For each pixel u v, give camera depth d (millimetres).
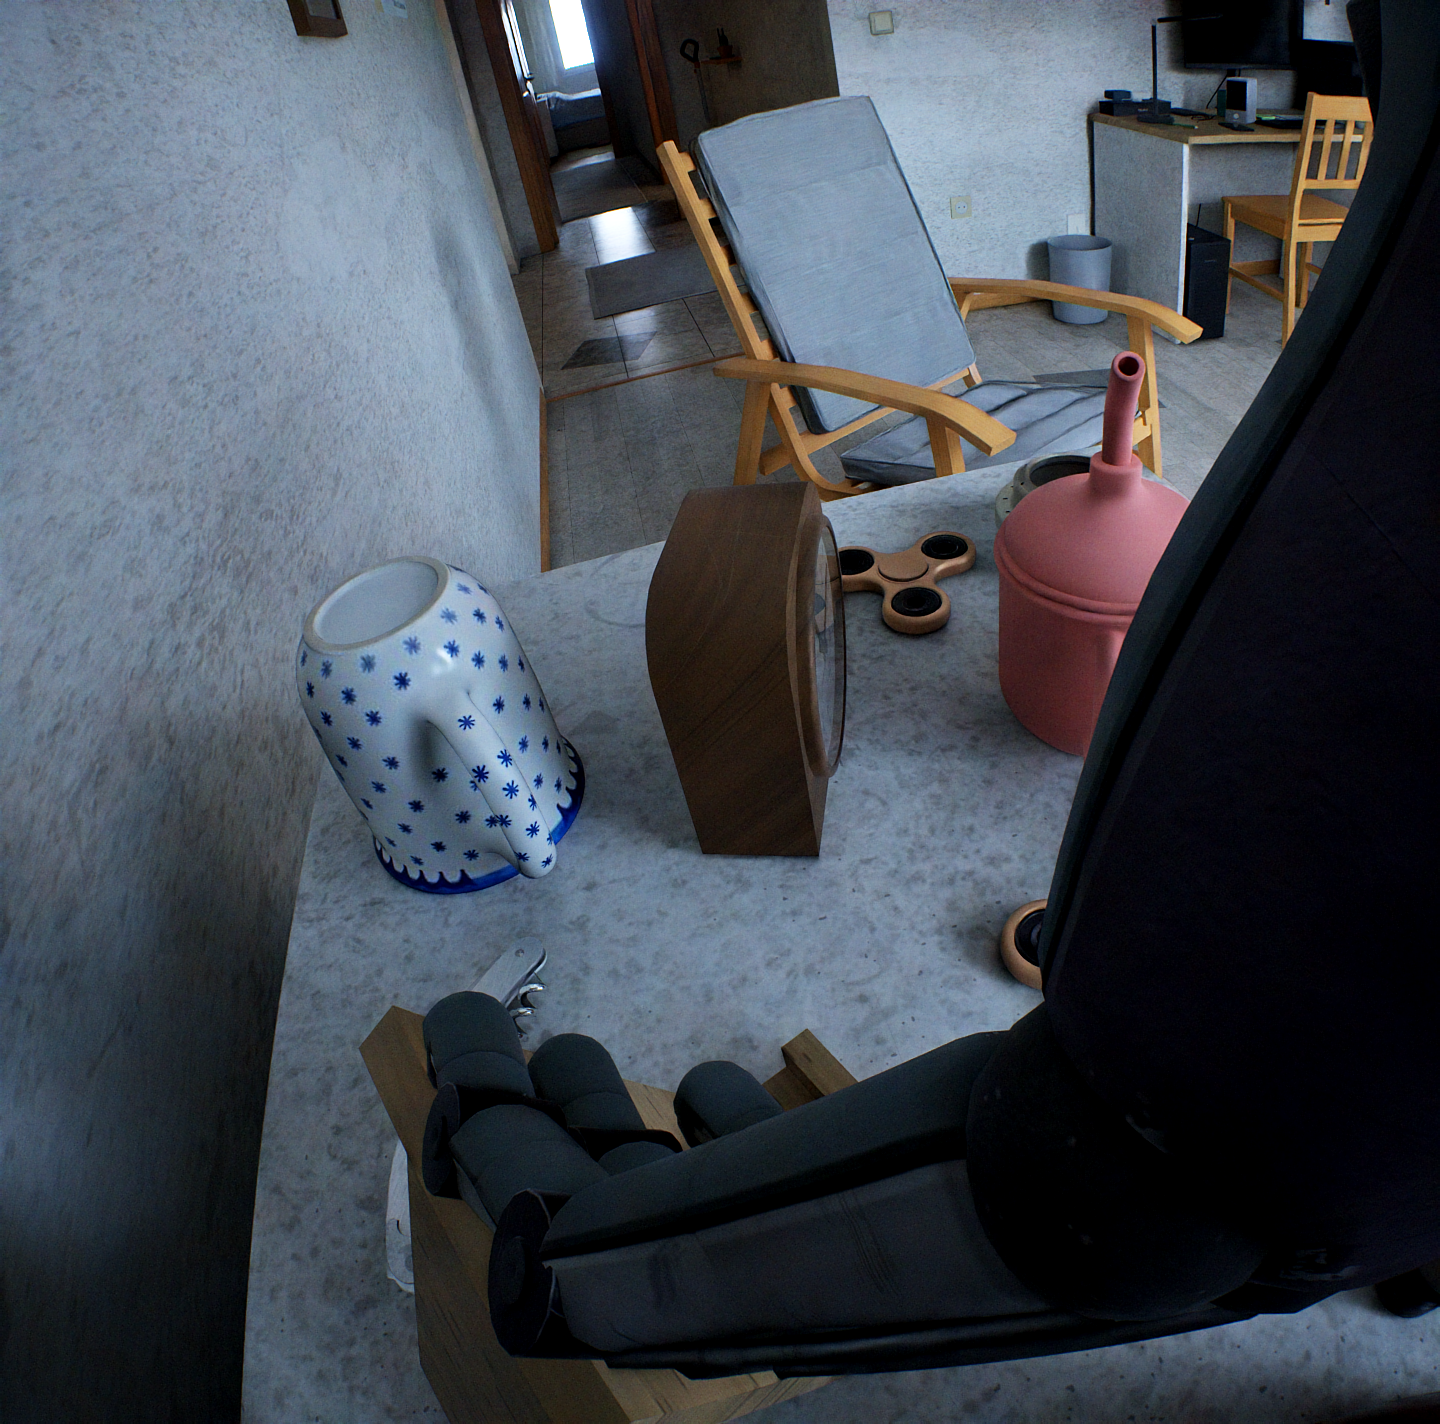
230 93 707
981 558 419
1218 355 2734
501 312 2560
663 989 278
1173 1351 172
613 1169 106
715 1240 50
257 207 756
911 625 380
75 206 441
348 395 967
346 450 927
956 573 409
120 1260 309
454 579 290
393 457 1110
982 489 465
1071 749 308
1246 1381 162
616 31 7085
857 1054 251
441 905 317
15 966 311
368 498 975
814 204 1704
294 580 724
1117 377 224
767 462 1930
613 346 3604
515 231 5265
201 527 573
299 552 746
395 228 1352
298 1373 196
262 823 576
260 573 659
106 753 417
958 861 295
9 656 352
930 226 3064
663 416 2945
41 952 330
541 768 319
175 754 486
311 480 806
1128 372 233
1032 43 2645
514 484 2100
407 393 1247
